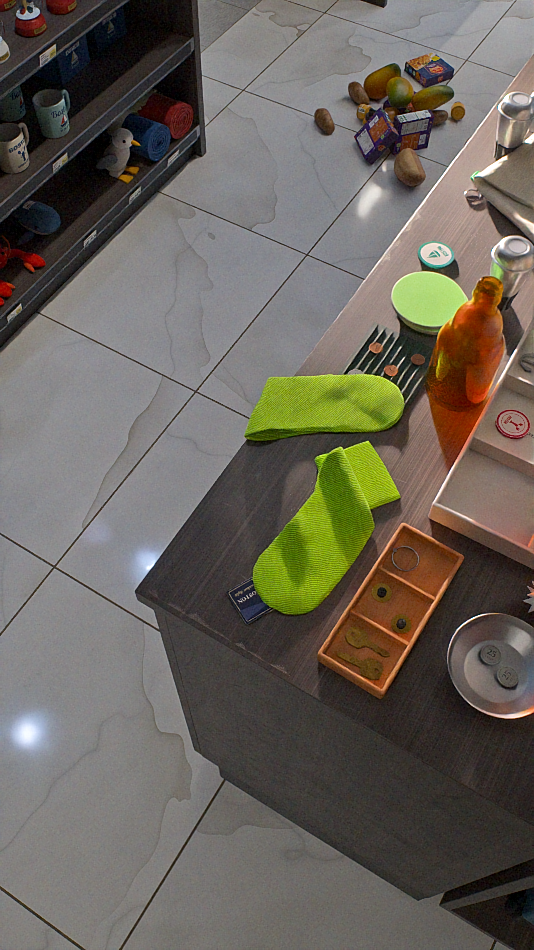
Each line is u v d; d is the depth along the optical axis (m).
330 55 3.064
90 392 2.238
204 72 3.004
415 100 2.763
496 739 0.880
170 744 1.754
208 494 1.037
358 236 2.554
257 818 1.676
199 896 1.600
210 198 2.643
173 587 0.971
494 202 1.306
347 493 1.021
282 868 1.627
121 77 2.291
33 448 2.144
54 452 2.138
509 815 0.850
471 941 1.558
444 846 1.121
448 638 0.939
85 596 1.930
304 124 2.844
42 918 1.578
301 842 1.652
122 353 2.309
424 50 3.086
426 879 1.375
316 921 1.577
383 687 0.890
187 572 0.981
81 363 2.290
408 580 0.971
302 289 2.437
